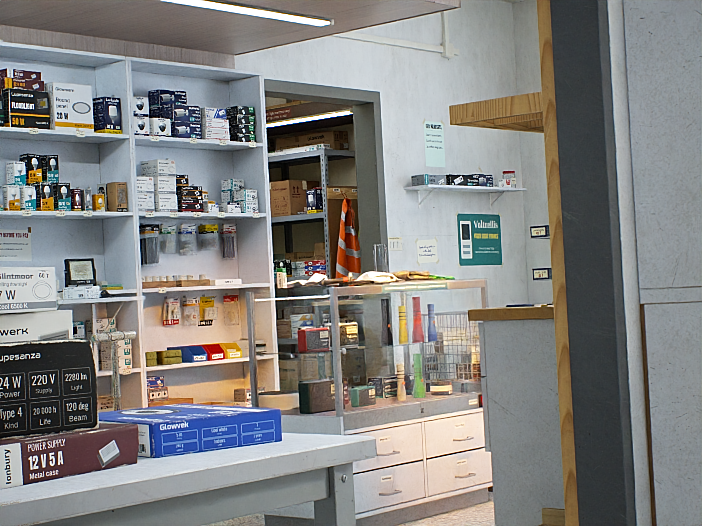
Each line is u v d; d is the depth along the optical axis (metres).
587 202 2.970
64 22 6.642
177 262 7.368
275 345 7.553
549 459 3.671
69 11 6.400
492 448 3.790
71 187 6.868
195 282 7.170
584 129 2.971
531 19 9.807
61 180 6.824
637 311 3.000
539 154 9.785
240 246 7.688
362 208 8.740
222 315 7.594
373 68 8.700
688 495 2.938
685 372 2.937
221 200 7.634
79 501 1.300
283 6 6.538
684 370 2.939
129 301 6.878
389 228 8.737
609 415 2.945
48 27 6.742
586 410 2.981
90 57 6.743
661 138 2.963
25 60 6.700
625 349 2.954
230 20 6.805
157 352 7.002
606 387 2.948
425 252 8.998
